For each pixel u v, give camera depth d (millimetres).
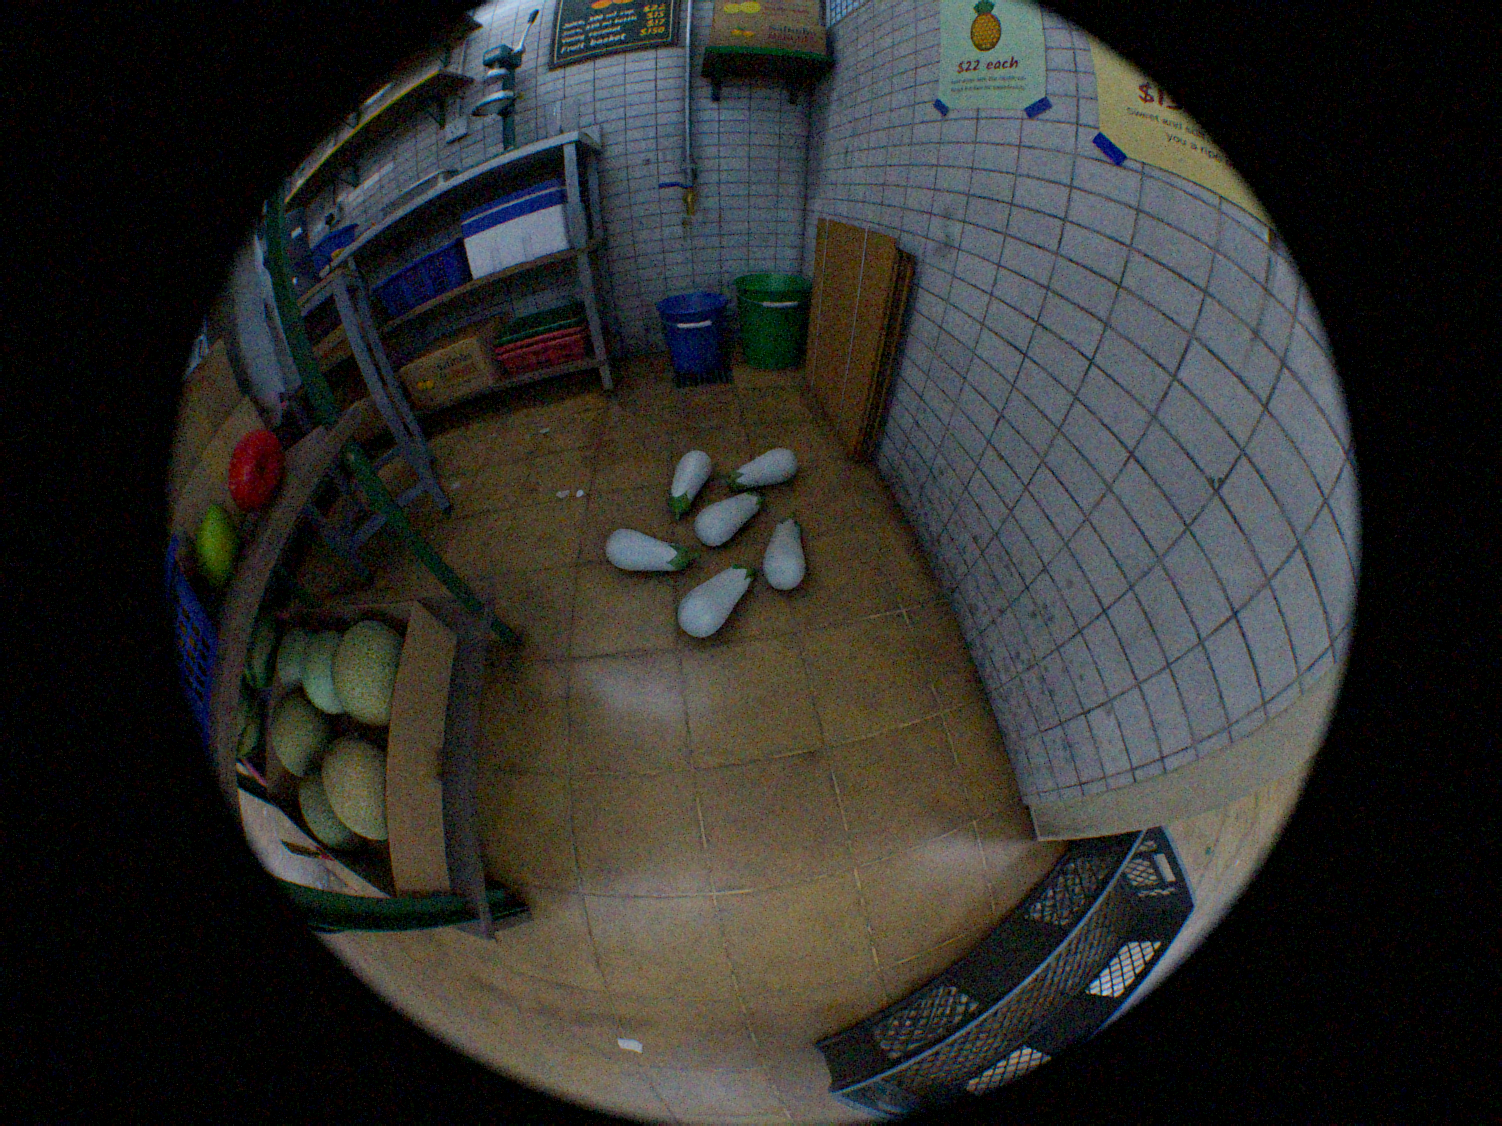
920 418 668
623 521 770
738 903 342
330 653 277
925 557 723
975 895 315
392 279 551
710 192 883
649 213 902
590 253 962
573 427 1002
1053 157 170
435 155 395
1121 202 130
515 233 638
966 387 513
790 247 1088
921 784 451
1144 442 229
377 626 320
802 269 1153
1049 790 352
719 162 797
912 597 664
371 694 263
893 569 704
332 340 541
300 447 180
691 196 787
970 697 536
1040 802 364
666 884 355
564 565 694
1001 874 329
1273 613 75
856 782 461
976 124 235
